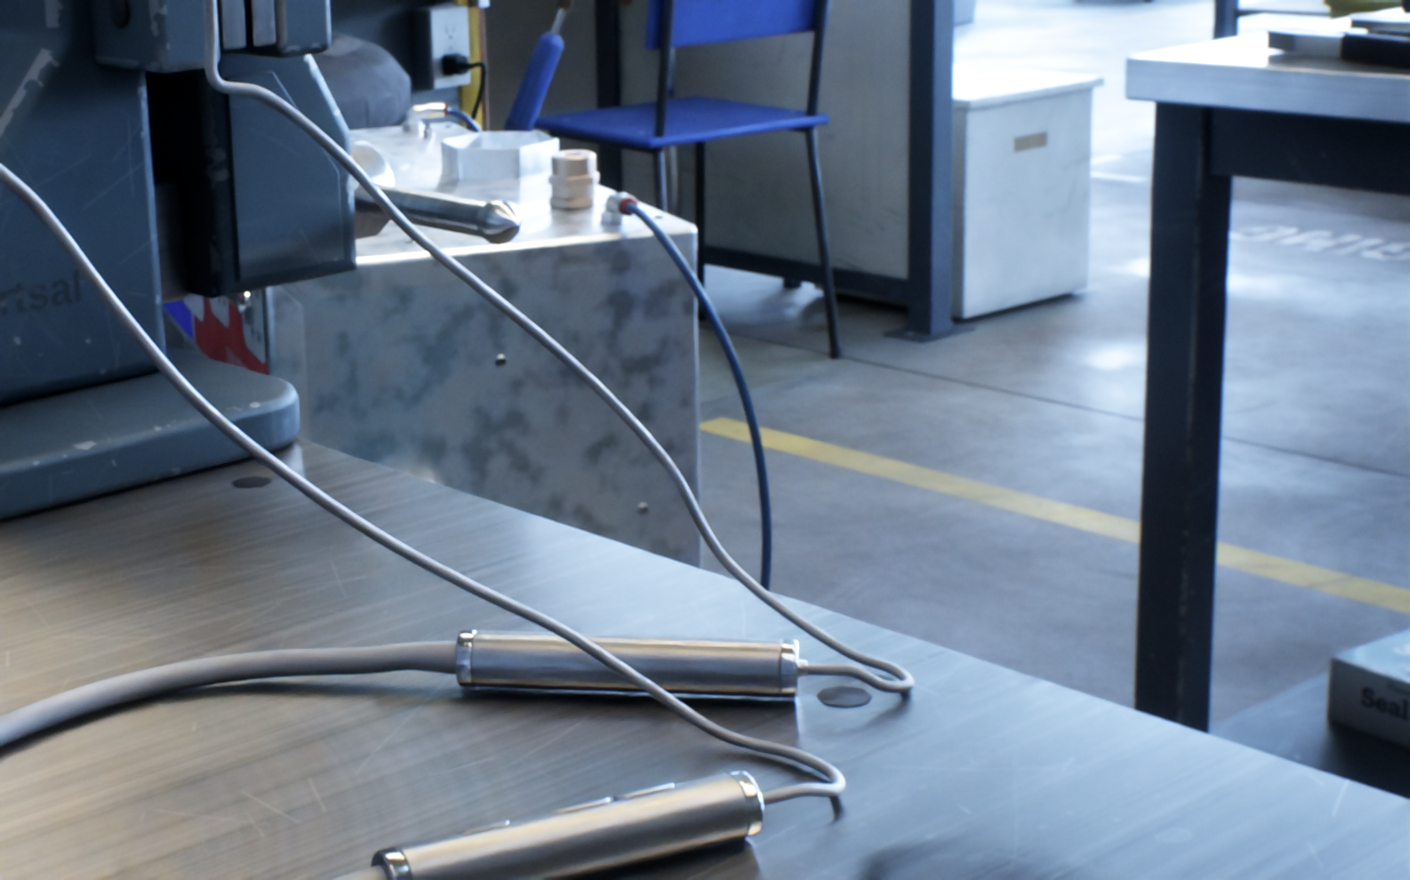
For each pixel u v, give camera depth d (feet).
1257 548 10.393
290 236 2.077
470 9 11.417
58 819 1.254
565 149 16.985
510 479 4.031
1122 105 23.649
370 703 1.392
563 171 4.212
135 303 1.988
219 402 1.916
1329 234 16.943
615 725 1.342
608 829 1.145
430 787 1.271
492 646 1.389
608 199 4.044
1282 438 12.023
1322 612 9.590
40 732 1.373
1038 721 1.318
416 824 1.226
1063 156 15.062
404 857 1.114
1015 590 10.018
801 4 13.555
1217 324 5.332
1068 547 10.529
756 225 15.582
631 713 1.358
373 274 3.877
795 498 11.431
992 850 1.165
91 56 1.921
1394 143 4.840
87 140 1.932
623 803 1.158
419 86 11.236
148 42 1.850
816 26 13.623
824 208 13.942
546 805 1.241
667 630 1.487
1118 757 1.266
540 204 4.285
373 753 1.319
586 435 4.051
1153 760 1.260
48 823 1.250
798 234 15.292
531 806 1.241
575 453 4.053
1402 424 12.165
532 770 1.286
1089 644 9.369
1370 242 16.604
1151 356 5.385
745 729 1.327
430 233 4.048
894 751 1.288
